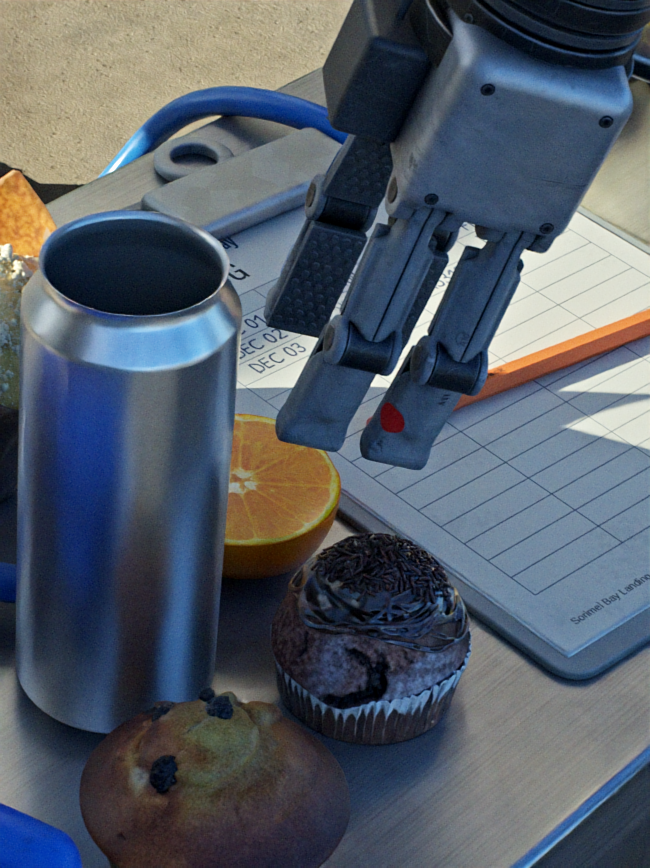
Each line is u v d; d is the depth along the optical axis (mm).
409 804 807
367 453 828
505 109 726
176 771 732
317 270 848
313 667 813
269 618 872
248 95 1124
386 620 807
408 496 924
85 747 815
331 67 767
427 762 823
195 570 782
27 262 894
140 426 735
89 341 723
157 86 2914
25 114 2840
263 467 888
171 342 724
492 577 891
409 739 831
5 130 2809
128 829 734
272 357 986
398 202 754
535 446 954
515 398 977
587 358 1001
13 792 797
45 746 814
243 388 968
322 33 3048
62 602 782
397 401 813
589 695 855
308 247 841
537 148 737
